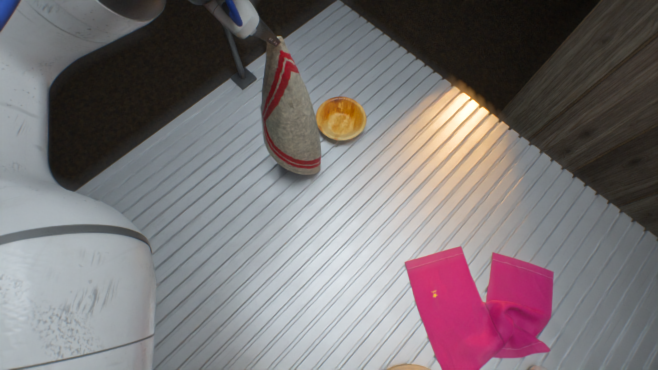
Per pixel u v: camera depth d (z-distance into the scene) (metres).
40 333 0.144
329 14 1.197
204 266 0.869
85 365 0.152
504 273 0.880
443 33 2.358
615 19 0.840
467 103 1.087
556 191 0.970
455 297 0.855
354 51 1.137
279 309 0.836
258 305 0.838
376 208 0.938
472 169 1.002
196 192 0.941
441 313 0.840
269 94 0.668
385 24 2.374
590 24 0.886
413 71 1.113
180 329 0.814
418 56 2.278
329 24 1.178
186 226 0.915
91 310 0.159
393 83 1.094
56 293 0.151
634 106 0.948
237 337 0.810
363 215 0.929
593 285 0.877
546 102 1.137
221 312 0.830
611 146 1.079
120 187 0.941
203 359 0.792
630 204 1.176
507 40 2.350
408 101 1.070
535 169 0.994
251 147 0.996
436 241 0.908
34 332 0.143
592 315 0.855
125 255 0.183
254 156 0.986
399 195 0.953
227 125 1.021
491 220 0.933
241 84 1.063
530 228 0.928
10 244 0.151
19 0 0.185
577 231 0.928
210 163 0.974
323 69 1.119
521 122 1.270
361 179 0.968
